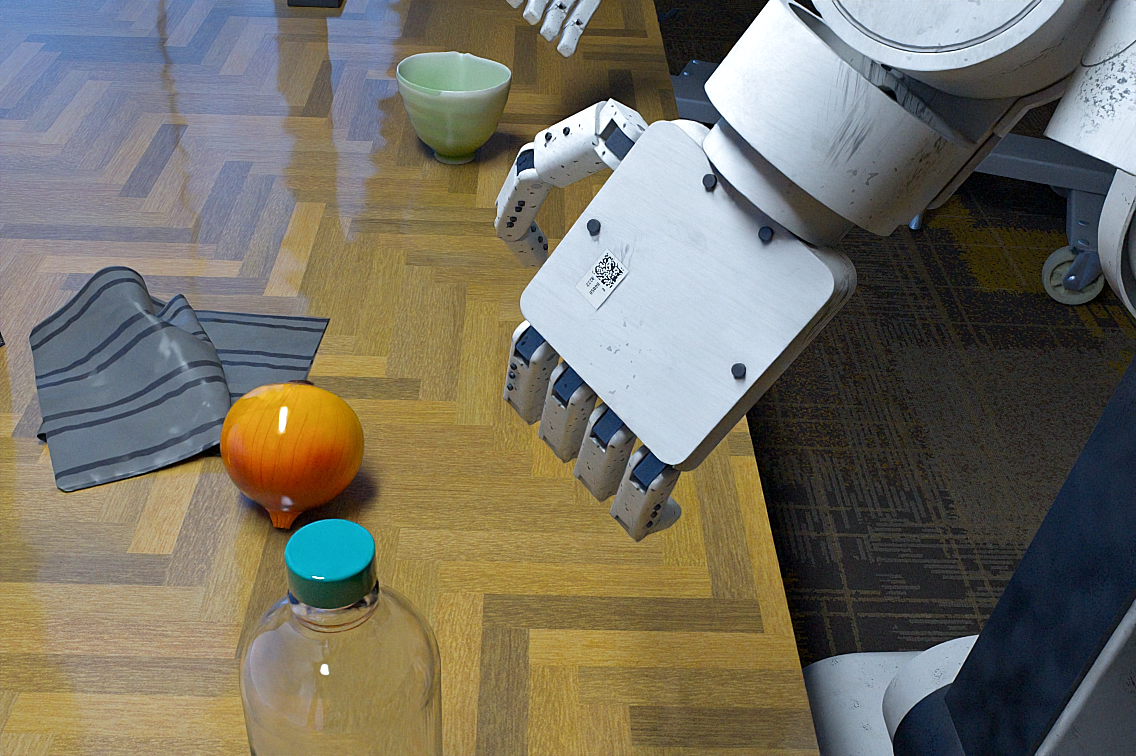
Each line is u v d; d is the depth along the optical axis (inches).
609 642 24.86
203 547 26.60
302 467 25.79
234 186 40.50
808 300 14.15
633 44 52.82
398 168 42.07
